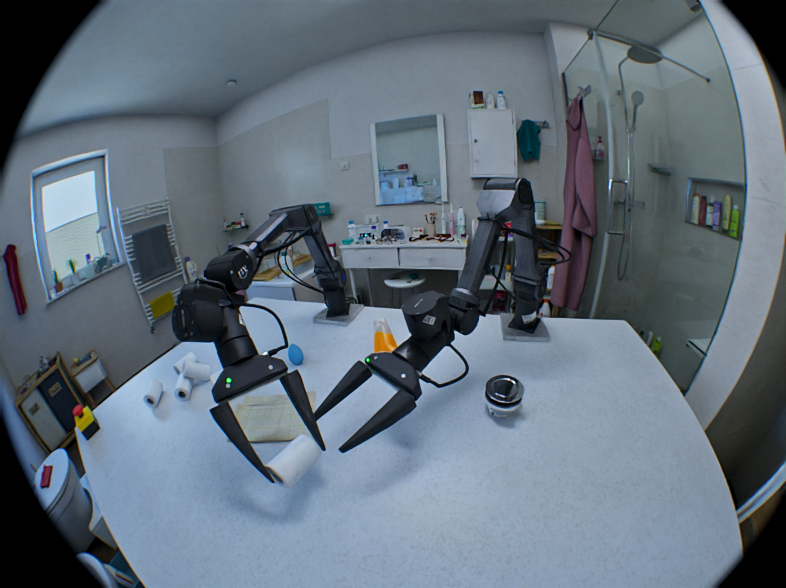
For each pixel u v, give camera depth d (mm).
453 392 486
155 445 288
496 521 234
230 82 1389
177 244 1912
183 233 1969
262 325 799
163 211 1629
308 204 528
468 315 432
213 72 1142
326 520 246
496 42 1230
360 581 164
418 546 213
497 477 300
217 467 294
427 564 188
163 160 1535
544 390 455
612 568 109
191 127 1734
